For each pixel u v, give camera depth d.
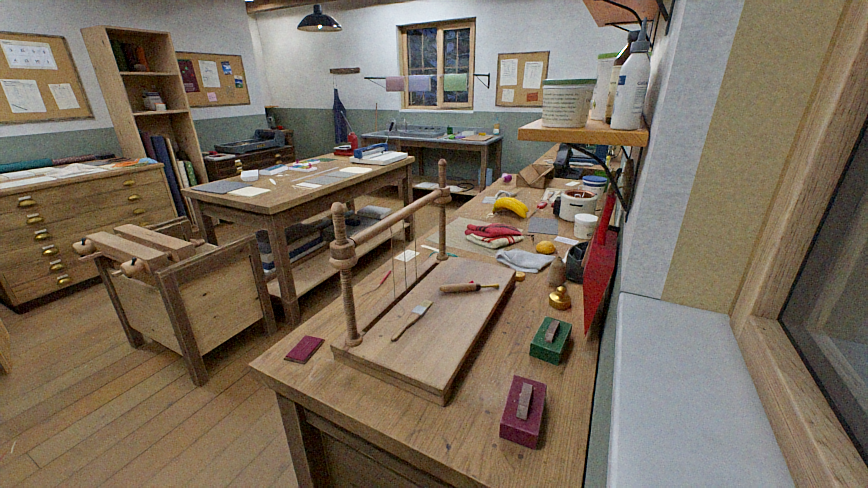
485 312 0.943
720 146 0.486
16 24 2.901
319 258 2.907
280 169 2.898
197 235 3.961
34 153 3.114
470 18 4.521
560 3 3.927
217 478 1.487
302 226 2.966
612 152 3.515
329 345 0.913
